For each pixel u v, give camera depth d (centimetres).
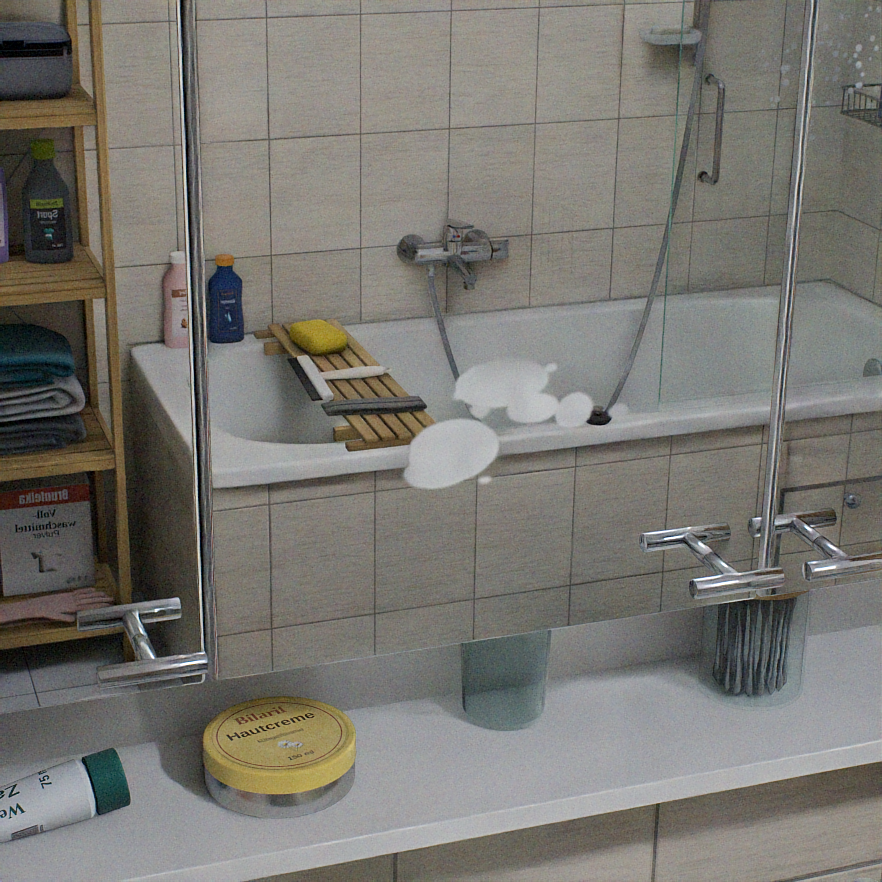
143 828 107.4
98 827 107.4
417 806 110.0
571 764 114.6
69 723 114.0
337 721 112.9
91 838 106.4
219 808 109.5
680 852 135.6
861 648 129.6
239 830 107.3
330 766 108.5
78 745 114.7
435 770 113.7
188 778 112.5
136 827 107.5
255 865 105.2
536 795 111.3
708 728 119.0
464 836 109.4
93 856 104.7
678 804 134.0
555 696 122.6
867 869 142.6
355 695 120.2
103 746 115.3
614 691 123.3
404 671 120.8
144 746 115.9
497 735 117.8
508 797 111.0
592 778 113.1
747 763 115.0
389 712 120.3
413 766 114.1
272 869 105.7
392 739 117.1
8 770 113.1
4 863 103.9
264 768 107.7
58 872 103.2
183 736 117.0
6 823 104.2
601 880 134.1
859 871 142.4
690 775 113.7
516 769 114.0
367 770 113.6
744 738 117.8
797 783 137.1
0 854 104.7
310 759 108.7
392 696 121.2
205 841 106.2
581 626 124.3
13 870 103.3
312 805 108.6
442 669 121.8
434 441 98.9
